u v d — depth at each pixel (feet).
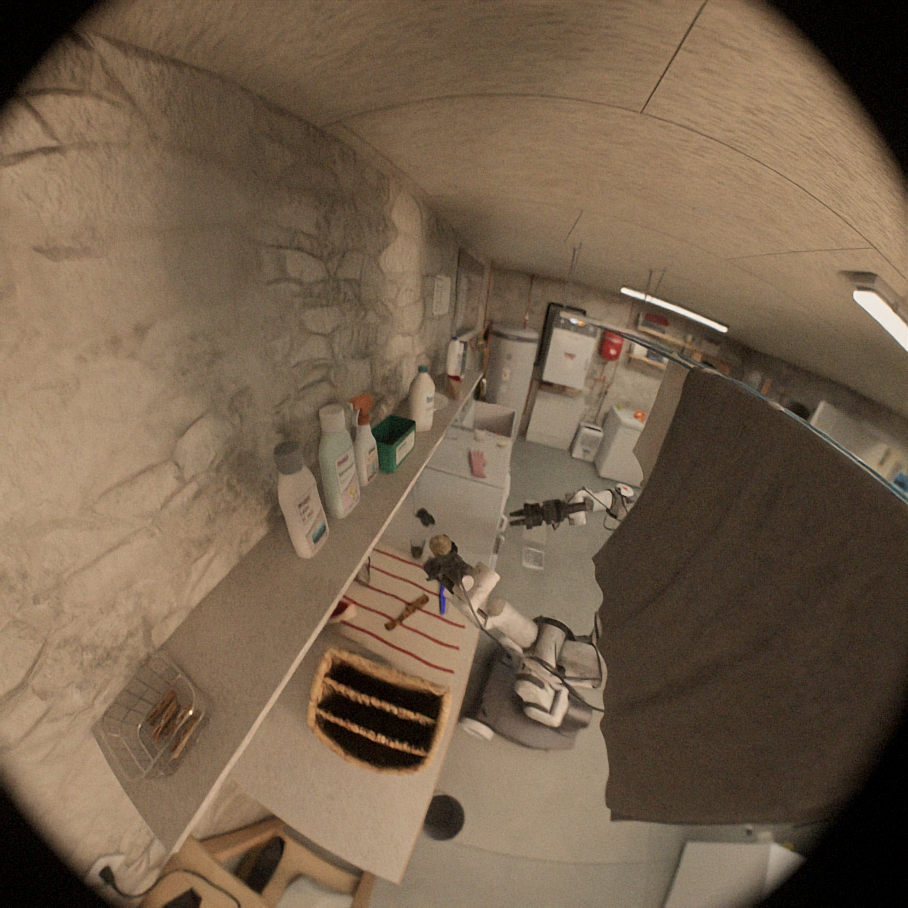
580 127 0.937
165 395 0.958
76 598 0.525
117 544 0.765
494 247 5.659
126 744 0.412
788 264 0.995
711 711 0.381
